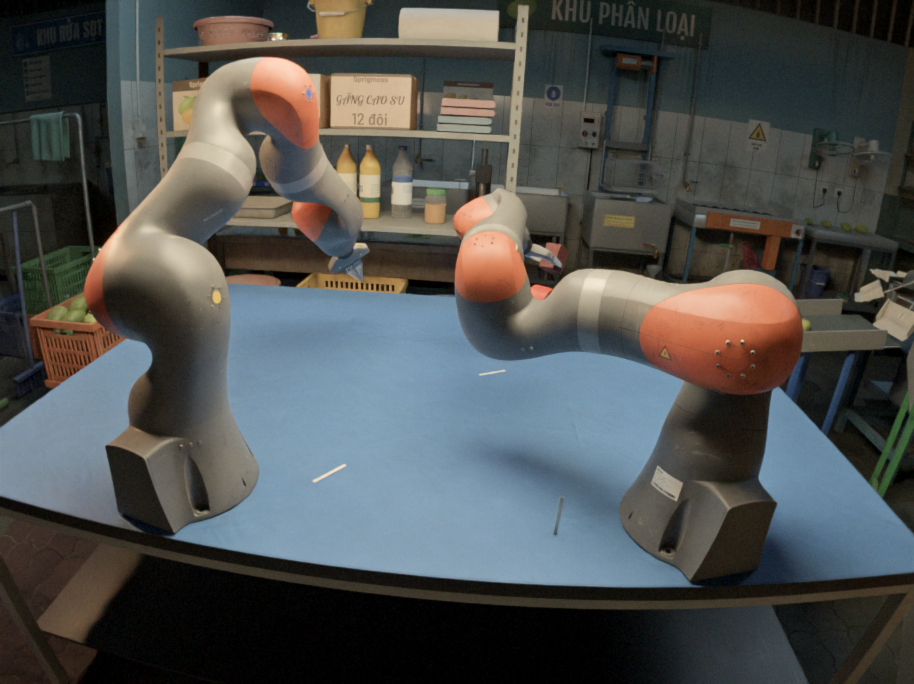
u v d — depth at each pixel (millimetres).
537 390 1298
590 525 852
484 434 1103
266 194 4525
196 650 1040
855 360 3442
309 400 1191
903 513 1854
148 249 692
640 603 752
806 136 4149
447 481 950
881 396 2901
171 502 759
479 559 774
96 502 800
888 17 3708
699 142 4276
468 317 910
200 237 832
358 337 1548
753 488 710
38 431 965
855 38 3767
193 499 805
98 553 1258
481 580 734
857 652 827
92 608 1087
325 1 1732
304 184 1075
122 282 675
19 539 1499
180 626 1094
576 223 4631
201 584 1225
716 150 4286
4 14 4190
